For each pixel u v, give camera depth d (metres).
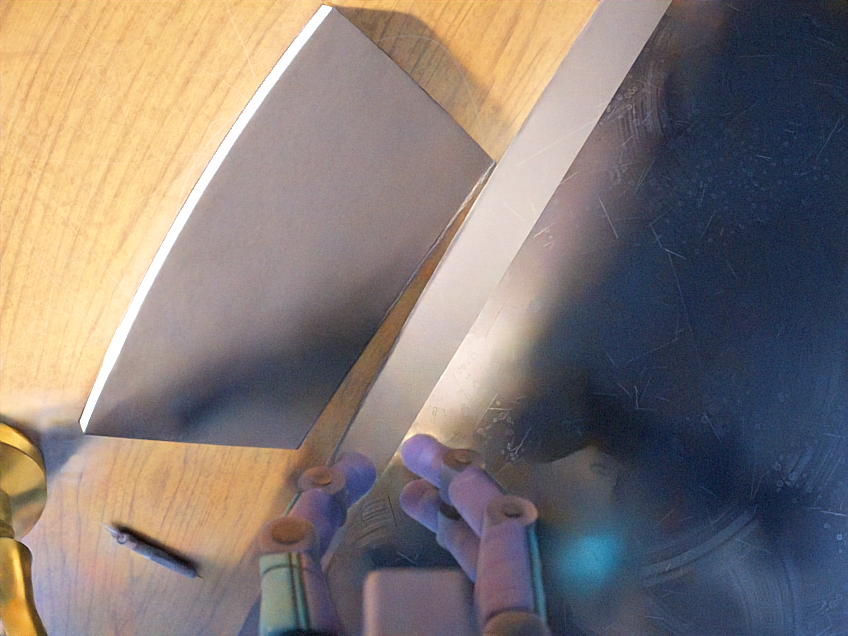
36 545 0.278
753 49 0.188
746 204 0.195
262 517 0.444
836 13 0.166
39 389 0.232
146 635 0.420
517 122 0.369
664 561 0.212
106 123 0.187
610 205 0.224
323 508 0.140
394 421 0.281
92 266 0.221
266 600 0.112
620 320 0.223
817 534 0.180
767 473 0.192
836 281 0.177
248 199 0.252
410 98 0.280
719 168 0.200
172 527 0.368
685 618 0.206
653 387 0.216
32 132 0.164
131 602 0.380
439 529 0.157
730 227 0.199
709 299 0.204
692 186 0.206
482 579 0.118
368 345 0.409
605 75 0.224
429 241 0.367
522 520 0.129
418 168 0.318
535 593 0.110
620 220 0.222
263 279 0.289
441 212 0.357
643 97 0.214
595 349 0.228
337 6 0.226
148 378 0.270
